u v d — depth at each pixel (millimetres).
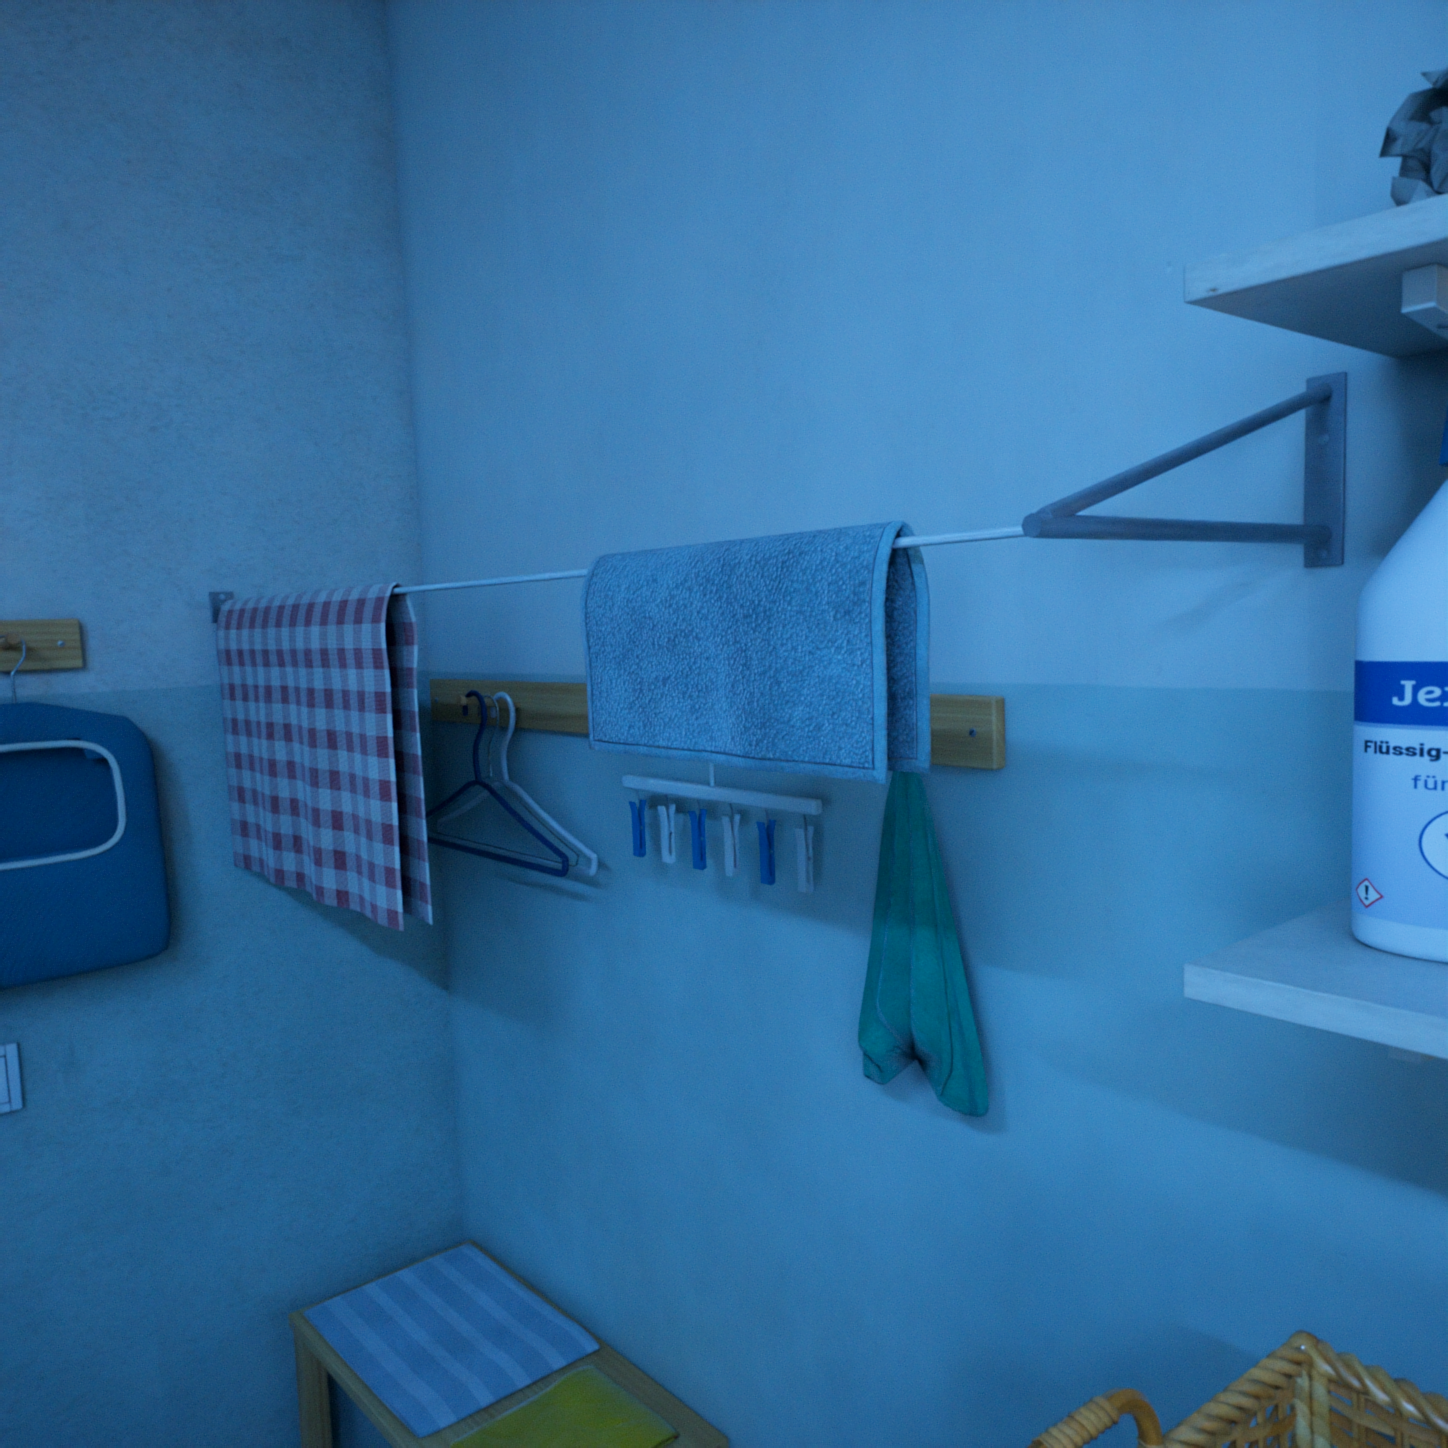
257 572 1588
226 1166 1602
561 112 1369
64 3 1416
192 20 1506
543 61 1387
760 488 1173
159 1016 1538
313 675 1300
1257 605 808
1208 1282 884
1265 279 540
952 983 983
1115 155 858
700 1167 1353
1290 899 810
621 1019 1448
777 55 1102
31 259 1406
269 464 1592
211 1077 1583
